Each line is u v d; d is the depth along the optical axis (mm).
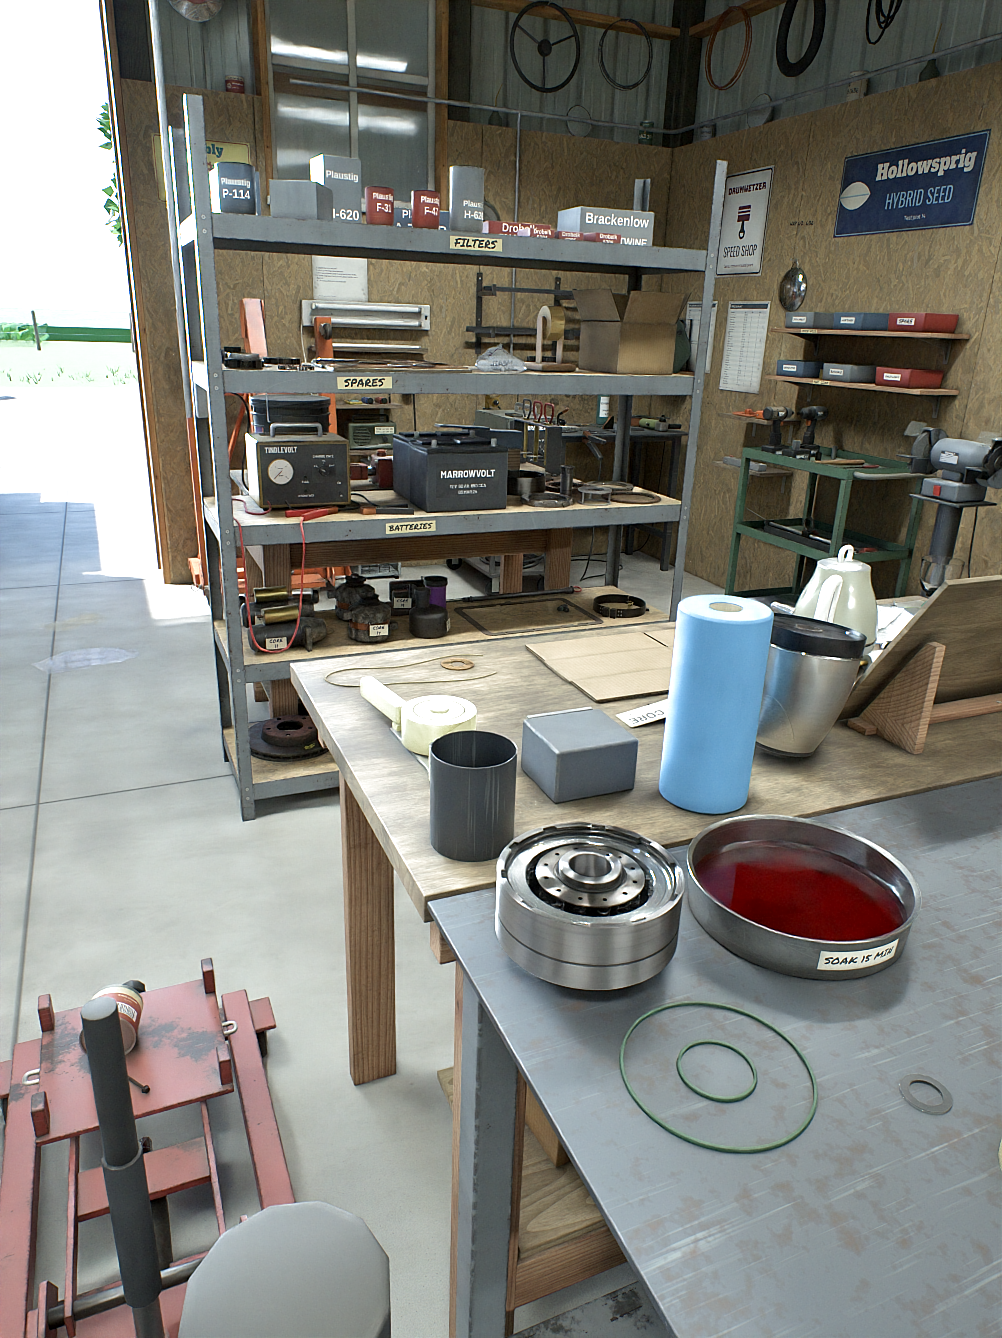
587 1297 1439
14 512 6718
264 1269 155
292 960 2165
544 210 5225
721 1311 573
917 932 946
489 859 1044
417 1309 1412
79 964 2126
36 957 2143
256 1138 1548
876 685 1391
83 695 3599
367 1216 1556
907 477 3785
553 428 3397
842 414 4407
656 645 1750
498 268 5234
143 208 4449
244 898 2388
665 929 819
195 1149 1459
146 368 4692
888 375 3869
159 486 4911
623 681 1566
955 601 1248
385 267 4988
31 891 2384
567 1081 743
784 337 4715
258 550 3054
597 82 5233
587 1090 735
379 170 5047
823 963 857
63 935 2222
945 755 1350
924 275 3890
